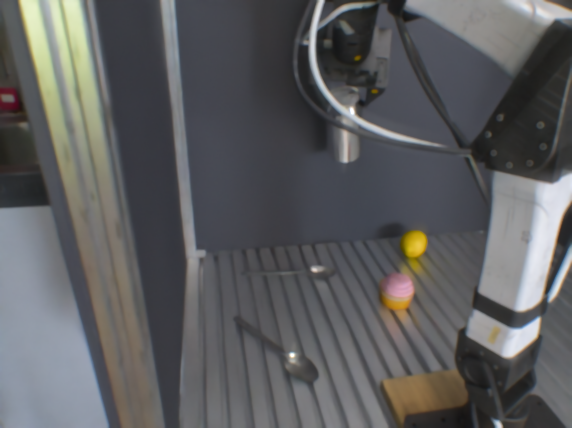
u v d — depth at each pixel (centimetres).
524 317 42.1
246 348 65.6
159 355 40.2
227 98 74.9
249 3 68.5
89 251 17.9
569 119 33.6
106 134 15.9
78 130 16.0
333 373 61.9
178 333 60.5
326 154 83.8
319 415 57.0
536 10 33.9
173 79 70.2
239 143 79.3
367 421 56.1
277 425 54.3
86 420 117.5
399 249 92.7
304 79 76.0
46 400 110.9
